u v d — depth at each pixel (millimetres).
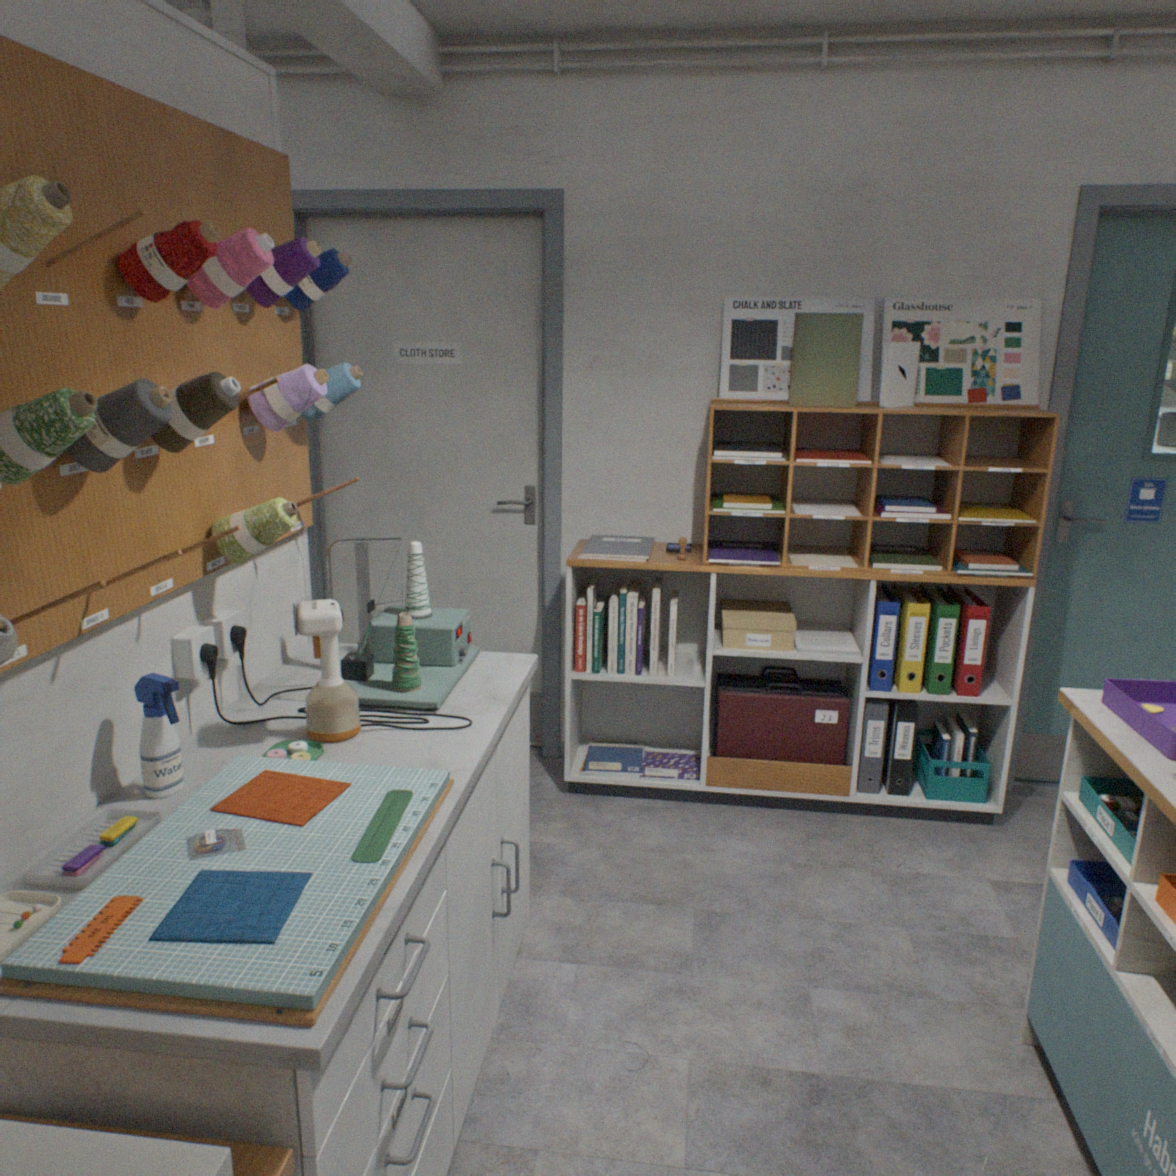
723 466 3402
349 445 3663
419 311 3492
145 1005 1137
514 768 2268
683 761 3554
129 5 1608
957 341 3155
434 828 1557
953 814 3336
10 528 1347
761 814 3380
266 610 2214
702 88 3101
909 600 3219
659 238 3240
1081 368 3247
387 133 3267
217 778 1645
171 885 1330
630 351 3352
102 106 1503
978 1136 2039
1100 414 3278
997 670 3336
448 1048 1758
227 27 2000
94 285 1503
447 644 2204
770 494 3406
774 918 2782
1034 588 3054
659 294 3288
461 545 3711
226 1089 1125
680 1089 2151
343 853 1416
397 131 3261
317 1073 1128
